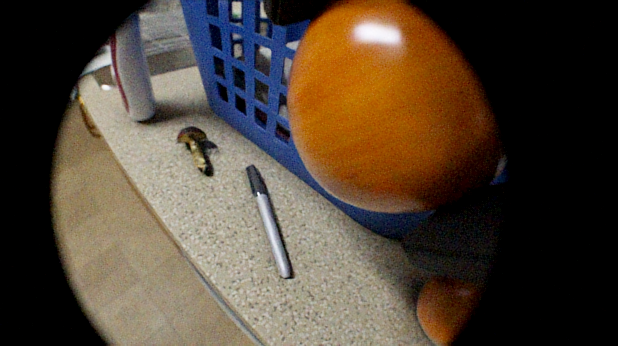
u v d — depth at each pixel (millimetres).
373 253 215
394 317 177
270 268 184
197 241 185
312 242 209
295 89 53
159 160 230
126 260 939
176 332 814
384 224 206
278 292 173
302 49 50
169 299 887
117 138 237
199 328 845
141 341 754
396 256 219
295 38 421
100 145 1320
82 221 987
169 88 325
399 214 182
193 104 309
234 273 175
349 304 178
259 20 343
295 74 53
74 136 1314
